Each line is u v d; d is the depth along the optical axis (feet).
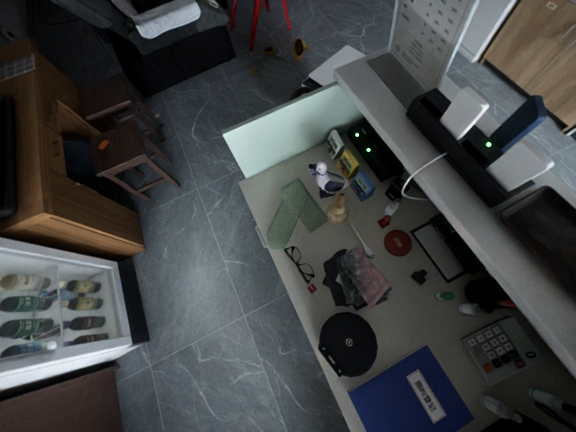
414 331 2.311
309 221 2.770
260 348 4.562
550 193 1.700
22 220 3.259
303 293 2.515
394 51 2.309
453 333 2.281
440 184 1.832
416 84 2.216
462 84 6.550
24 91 4.232
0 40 7.107
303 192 2.881
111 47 8.321
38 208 3.311
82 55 8.275
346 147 3.144
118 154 4.725
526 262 1.583
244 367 4.467
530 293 1.515
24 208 3.328
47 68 4.994
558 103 5.552
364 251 2.618
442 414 2.025
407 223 2.707
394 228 2.697
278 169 3.099
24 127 3.906
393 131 2.044
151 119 6.944
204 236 5.487
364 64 2.361
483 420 2.033
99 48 8.349
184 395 4.376
